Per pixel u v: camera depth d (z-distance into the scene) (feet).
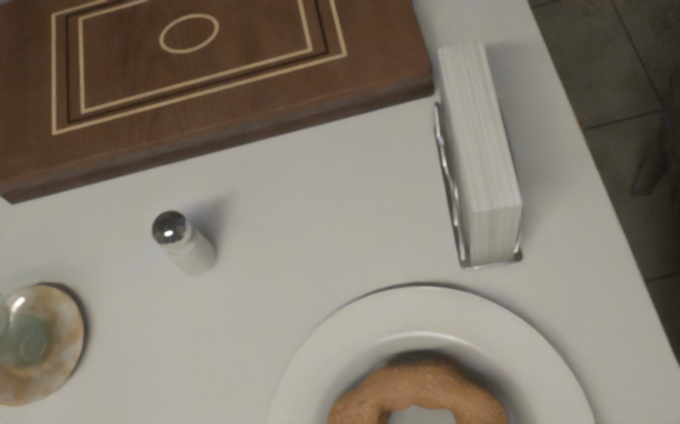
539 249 2.040
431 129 2.279
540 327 1.947
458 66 1.869
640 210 4.470
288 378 1.957
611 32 5.060
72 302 2.213
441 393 1.737
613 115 4.784
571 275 1.990
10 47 2.597
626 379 1.847
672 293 4.218
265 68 2.317
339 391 1.947
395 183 2.223
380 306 1.993
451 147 1.998
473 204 1.695
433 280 2.065
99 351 2.183
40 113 2.432
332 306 2.093
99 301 2.256
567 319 1.941
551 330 1.938
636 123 4.725
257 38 2.379
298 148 2.349
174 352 2.132
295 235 2.216
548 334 1.935
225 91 2.311
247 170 2.353
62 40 2.558
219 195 2.334
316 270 2.152
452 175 1.865
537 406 1.809
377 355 1.967
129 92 2.392
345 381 1.954
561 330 1.932
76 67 2.489
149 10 2.535
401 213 2.175
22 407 2.155
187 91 2.342
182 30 2.462
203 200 2.338
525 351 1.865
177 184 2.385
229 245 2.248
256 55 2.349
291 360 1.975
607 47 5.015
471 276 2.047
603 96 4.859
